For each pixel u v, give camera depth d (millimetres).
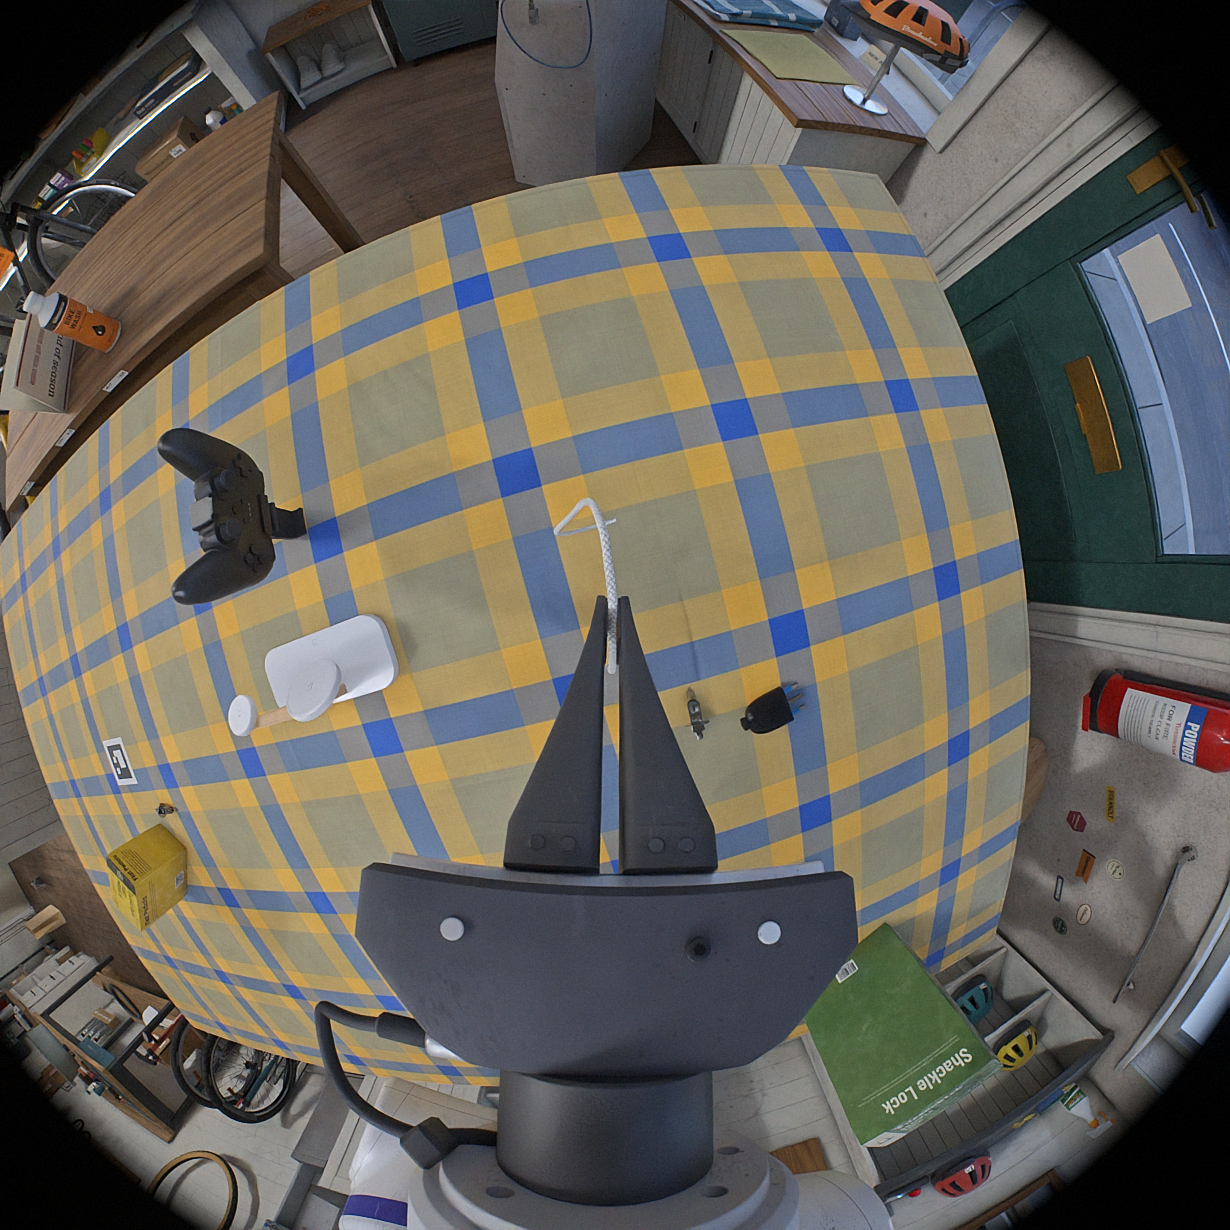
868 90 458
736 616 402
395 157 994
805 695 410
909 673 409
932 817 428
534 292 371
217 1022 480
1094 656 663
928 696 412
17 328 239
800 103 504
